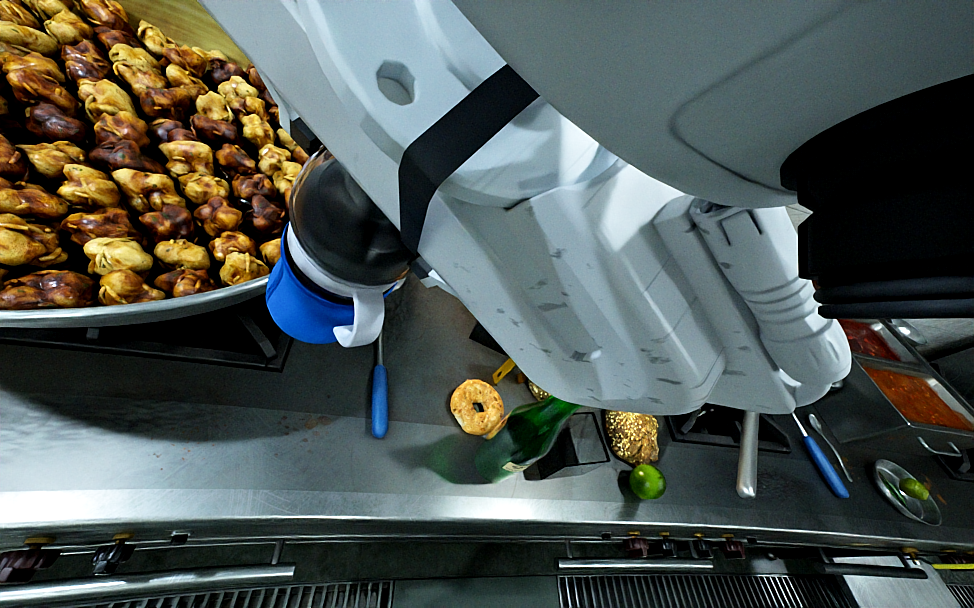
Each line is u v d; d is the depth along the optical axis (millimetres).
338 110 87
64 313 282
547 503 539
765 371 78
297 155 546
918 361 945
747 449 489
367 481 478
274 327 912
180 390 469
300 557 1034
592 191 62
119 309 297
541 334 103
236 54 626
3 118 452
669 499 612
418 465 510
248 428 468
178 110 507
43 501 380
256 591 988
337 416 513
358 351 582
